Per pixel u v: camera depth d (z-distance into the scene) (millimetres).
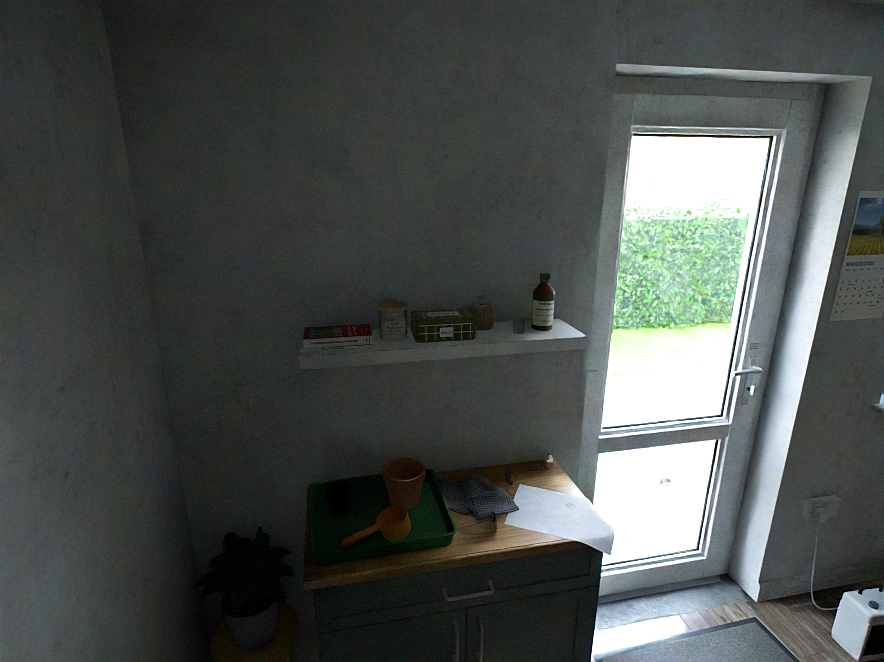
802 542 2234
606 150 1537
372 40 1321
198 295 1411
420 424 1671
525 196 1525
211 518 1611
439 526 1465
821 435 2071
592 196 1570
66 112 987
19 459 776
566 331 1523
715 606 2239
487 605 1430
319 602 1308
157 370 1402
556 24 1404
